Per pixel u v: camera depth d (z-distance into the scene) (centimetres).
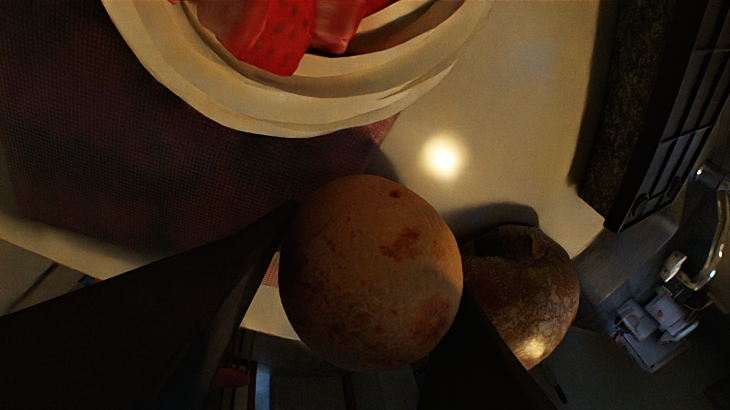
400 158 9.7
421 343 5.9
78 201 6.8
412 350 5.9
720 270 56.9
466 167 10.6
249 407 162.0
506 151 10.6
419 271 5.8
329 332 5.7
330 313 5.6
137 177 7.1
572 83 9.2
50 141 5.4
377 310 5.5
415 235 6.2
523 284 10.4
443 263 6.3
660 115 7.1
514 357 6.1
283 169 8.6
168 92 6.1
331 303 5.6
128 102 5.8
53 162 5.8
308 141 8.2
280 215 6.2
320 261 5.9
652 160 8.1
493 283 10.6
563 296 10.3
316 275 5.8
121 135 6.2
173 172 7.5
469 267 11.3
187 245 9.2
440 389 7.0
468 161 10.4
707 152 32.8
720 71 6.2
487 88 8.7
